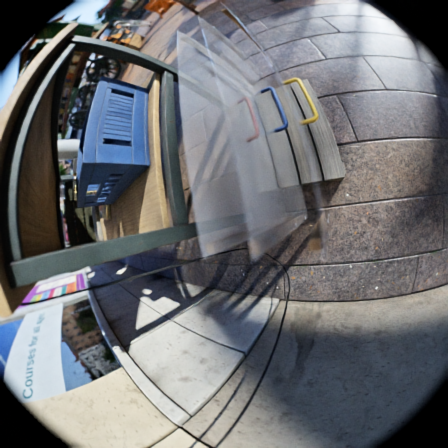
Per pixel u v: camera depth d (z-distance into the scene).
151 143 0.327
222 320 0.539
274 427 0.103
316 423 0.078
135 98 0.289
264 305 0.592
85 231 0.977
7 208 0.059
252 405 0.175
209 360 0.336
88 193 1.006
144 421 0.109
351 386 0.128
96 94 0.193
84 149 0.200
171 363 0.322
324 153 0.382
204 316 0.581
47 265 0.112
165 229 0.298
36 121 0.114
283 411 0.140
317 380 0.193
